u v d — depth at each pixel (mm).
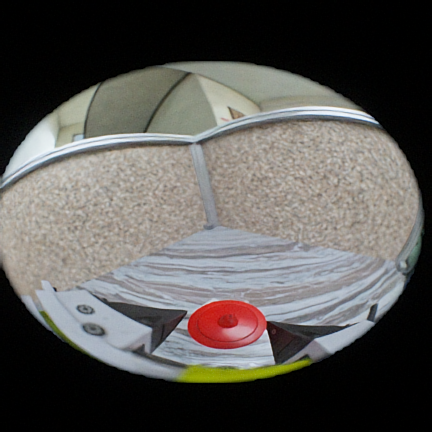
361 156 116
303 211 351
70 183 220
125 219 389
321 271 241
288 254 358
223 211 613
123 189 358
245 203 502
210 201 600
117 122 921
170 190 485
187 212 572
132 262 428
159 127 1241
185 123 964
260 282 272
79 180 240
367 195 163
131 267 394
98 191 299
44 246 171
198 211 616
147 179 406
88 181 264
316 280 219
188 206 568
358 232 222
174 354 72
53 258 196
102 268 342
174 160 453
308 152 235
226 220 631
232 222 610
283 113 167
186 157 485
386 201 109
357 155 125
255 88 547
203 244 516
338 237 285
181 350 87
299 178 306
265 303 201
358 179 166
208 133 379
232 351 81
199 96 577
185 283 307
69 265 244
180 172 491
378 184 115
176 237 562
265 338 103
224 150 420
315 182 276
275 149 298
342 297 126
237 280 295
